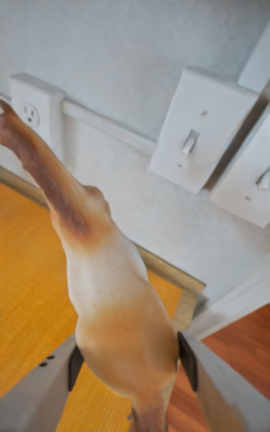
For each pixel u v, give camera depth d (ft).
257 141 0.662
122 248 0.416
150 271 1.394
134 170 1.076
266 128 0.633
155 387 0.339
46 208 1.549
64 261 1.299
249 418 0.189
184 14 0.656
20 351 0.957
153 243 1.328
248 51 0.639
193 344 0.366
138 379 0.332
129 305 0.345
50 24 0.854
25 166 0.376
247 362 3.872
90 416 0.867
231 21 0.619
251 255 1.049
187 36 0.683
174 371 0.359
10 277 1.163
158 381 0.339
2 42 1.000
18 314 1.053
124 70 0.827
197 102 0.676
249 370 3.788
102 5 0.739
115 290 0.359
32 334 1.010
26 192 1.597
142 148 0.941
